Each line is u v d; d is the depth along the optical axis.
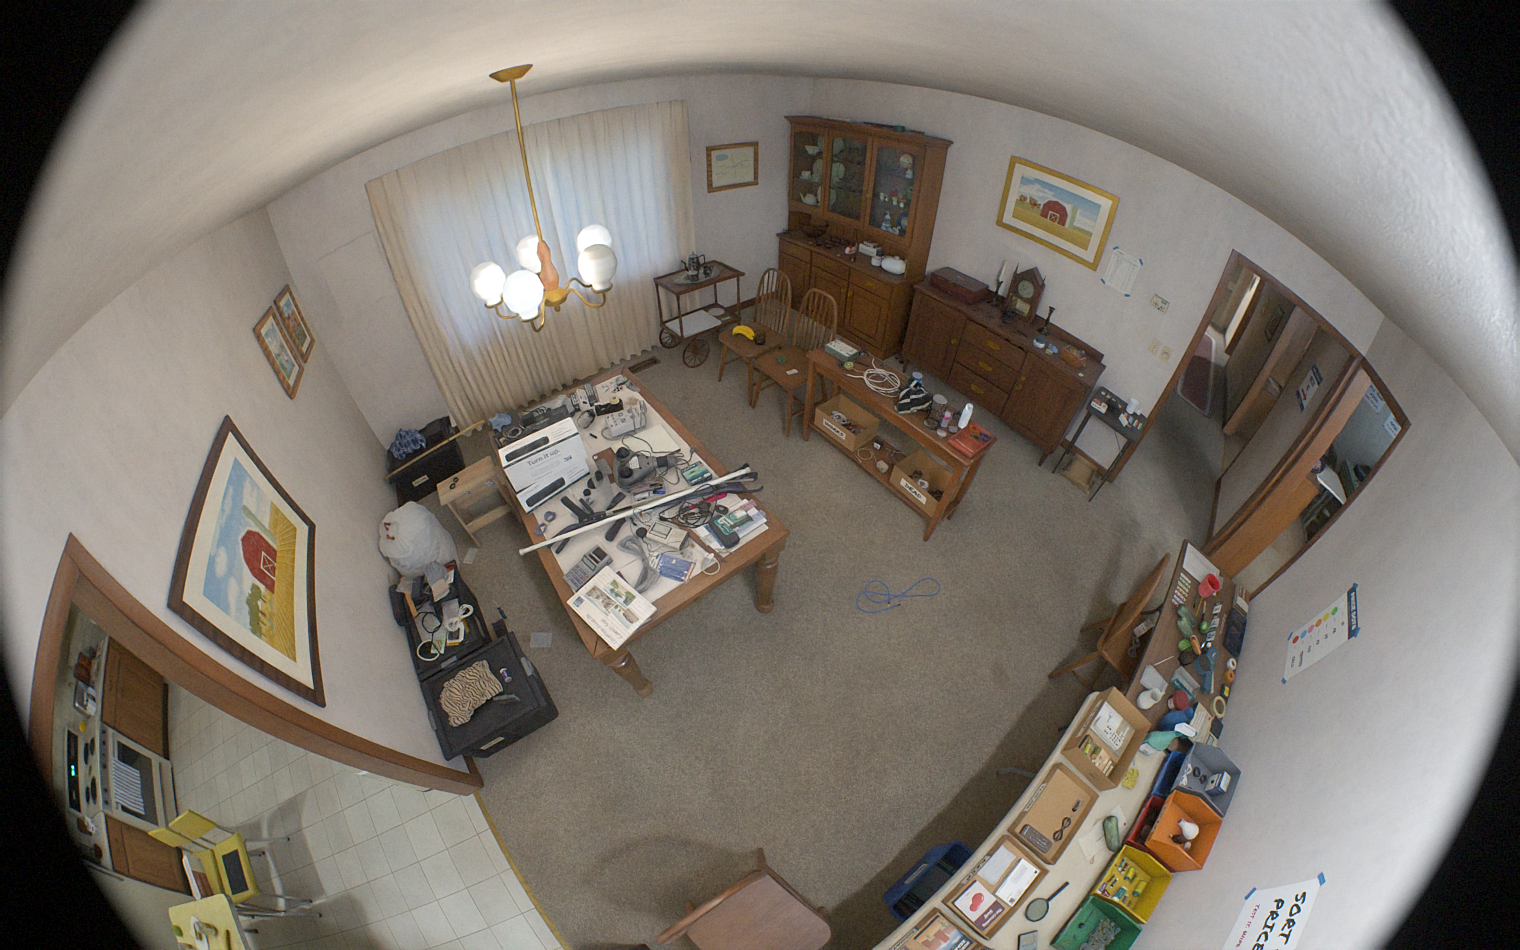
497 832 1.457
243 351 1.035
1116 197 1.966
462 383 3.042
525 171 1.023
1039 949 0.679
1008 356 2.900
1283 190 0.419
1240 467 2.555
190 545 0.509
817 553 2.633
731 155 3.365
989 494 2.940
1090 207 2.166
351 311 2.144
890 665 2.156
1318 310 1.097
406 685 1.544
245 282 1.067
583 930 1.187
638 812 1.634
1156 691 1.184
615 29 0.581
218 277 0.817
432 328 2.574
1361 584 0.576
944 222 3.199
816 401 3.584
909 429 2.370
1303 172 0.228
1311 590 0.918
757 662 2.179
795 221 4.223
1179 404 3.869
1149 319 2.219
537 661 2.114
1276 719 0.736
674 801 1.686
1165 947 0.402
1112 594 2.350
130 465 0.314
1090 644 2.136
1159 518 2.755
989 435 2.234
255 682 0.606
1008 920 0.760
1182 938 0.379
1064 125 1.972
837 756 1.845
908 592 2.448
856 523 2.779
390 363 2.577
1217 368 4.693
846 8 0.469
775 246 4.386
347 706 1.011
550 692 2.005
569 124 2.341
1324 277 0.973
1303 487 1.571
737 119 3.163
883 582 2.497
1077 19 0.241
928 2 0.359
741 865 1.486
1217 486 2.935
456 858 1.308
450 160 1.984
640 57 1.139
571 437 1.776
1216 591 1.428
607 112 2.441
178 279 0.527
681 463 2.070
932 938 0.778
